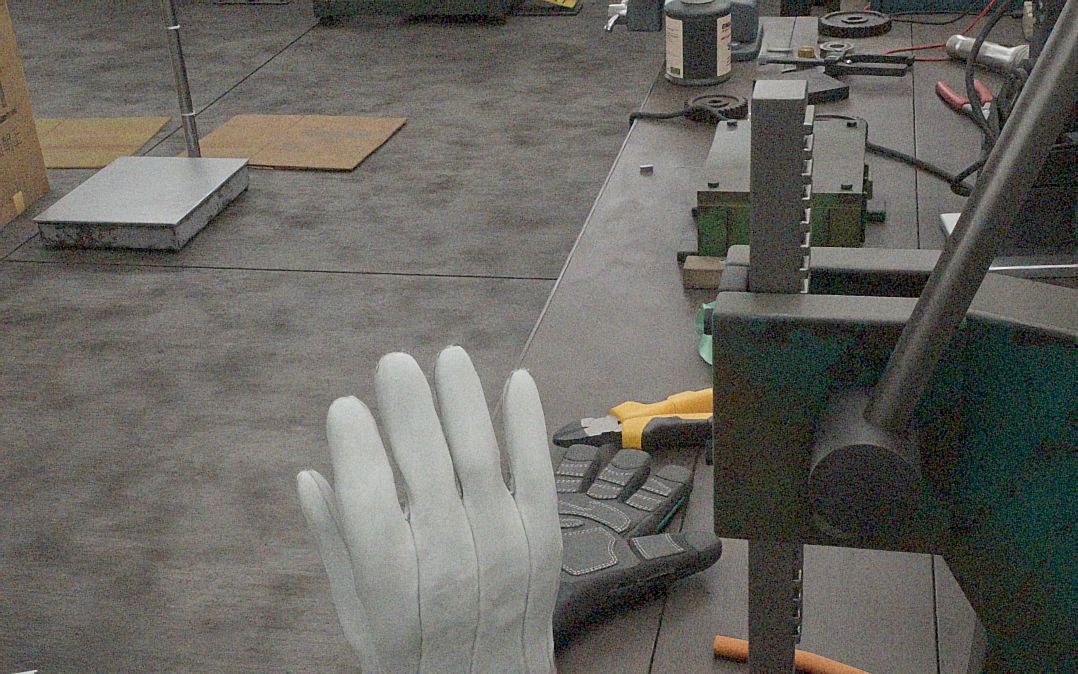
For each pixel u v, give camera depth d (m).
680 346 1.287
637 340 1.303
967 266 0.481
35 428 3.047
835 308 0.541
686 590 0.969
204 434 2.977
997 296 0.549
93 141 4.737
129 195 4.017
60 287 3.703
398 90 5.090
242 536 2.633
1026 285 0.561
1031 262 1.371
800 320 0.537
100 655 2.356
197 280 3.691
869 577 0.971
